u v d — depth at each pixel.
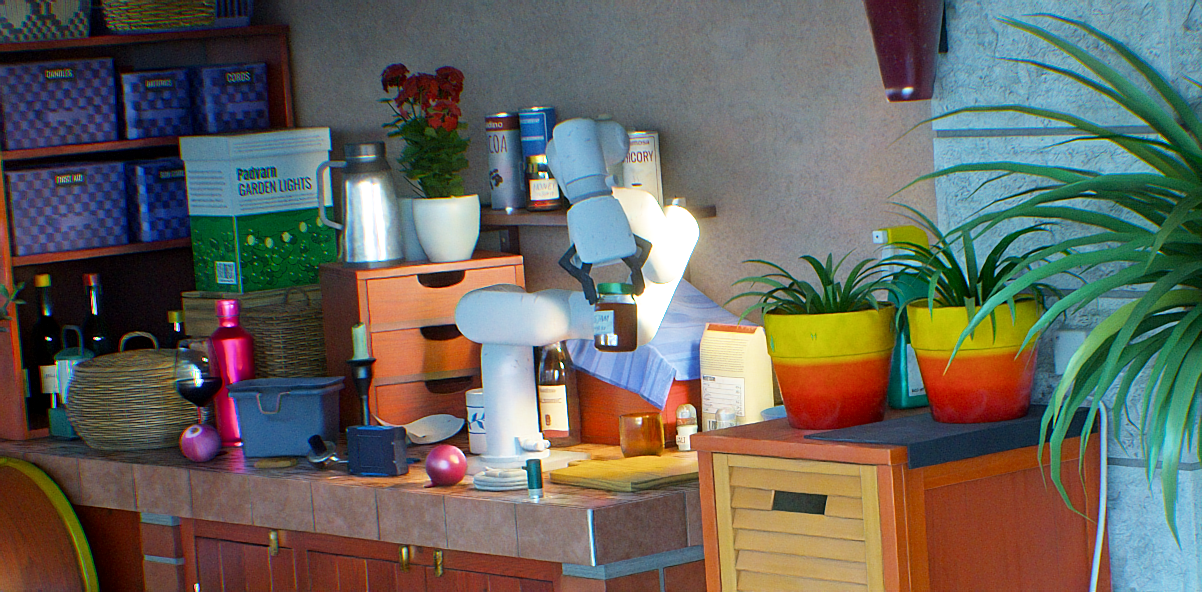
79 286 7.879
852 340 4.769
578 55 7.148
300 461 6.829
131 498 7.000
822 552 4.716
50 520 7.065
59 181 7.511
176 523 6.965
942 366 4.725
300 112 7.888
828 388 4.788
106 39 7.545
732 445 4.801
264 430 6.909
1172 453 4.357
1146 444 4.456
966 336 4.524
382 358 7.032
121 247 7.609
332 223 7.071
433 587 6.375
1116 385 4.828
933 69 4.920
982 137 4.961
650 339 6.334
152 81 7.651
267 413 6.855
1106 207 4.801
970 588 4.704
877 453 4.592
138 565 7.102
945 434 4.649
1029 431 4.734
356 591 6.555
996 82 4.921
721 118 6.857
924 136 6.455
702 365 6.600
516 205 7.187
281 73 7.854
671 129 6.970
